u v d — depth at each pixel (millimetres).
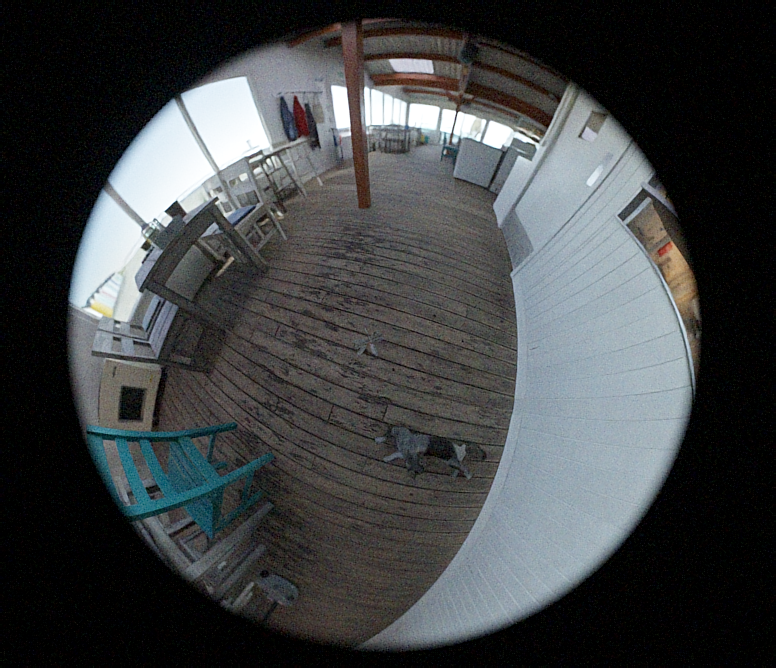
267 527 448
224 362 849
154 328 454
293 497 575
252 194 1254
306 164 1719
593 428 240
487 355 893
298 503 562
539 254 776
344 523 532
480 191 1889
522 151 1018
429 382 841
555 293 624
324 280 1075
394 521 546
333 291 1040
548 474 332
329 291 1042
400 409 791
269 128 757
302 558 369
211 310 1008
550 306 660
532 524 228
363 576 334
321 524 517
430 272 1106
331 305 1002
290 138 1077
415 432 746
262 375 834
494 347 910
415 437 636
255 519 365
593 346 345
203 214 428
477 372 856
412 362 880
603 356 286
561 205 500
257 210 815
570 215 427
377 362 879
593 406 276
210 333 927
